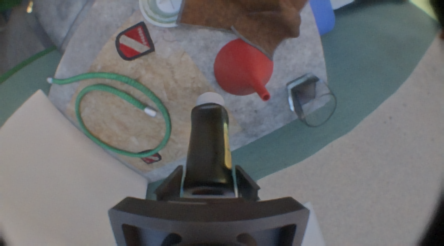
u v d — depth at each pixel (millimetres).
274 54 259
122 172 416
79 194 245
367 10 420
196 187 129
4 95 259
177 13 197
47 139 221
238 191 131
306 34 231
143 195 439
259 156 364
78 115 294
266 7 174
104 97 285
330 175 223
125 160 431
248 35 221
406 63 165
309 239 162
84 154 319
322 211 188
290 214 51
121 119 327
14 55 555
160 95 297
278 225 51
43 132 215
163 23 197
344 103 295
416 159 80
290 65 274
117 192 358
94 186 300
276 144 358
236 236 54
